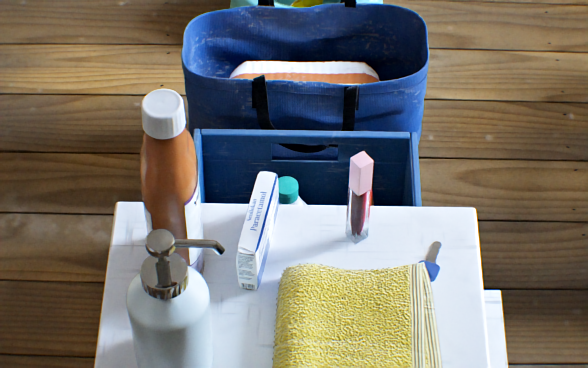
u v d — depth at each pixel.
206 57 2.340
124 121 2.513
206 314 1.125
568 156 2.461
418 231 1.308
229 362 1.204
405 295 1.227
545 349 2.170
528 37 2.680
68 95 2.560
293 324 1.199
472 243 1.298
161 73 2.601
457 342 1.220
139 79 2.589
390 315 1.213
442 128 2.506
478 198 2.390
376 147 2.137
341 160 2.164
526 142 2.483
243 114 2.175
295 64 2.284
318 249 1.292
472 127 2.508
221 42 2.315
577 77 2.603
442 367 1.181
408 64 2.346
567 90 2.578
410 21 2.263
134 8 2.731
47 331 2.188
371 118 2.210
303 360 1.171
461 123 2.515
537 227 2.345
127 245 1.294
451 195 2.394
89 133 2.492
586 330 2.196
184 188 1.139
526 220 2.358
